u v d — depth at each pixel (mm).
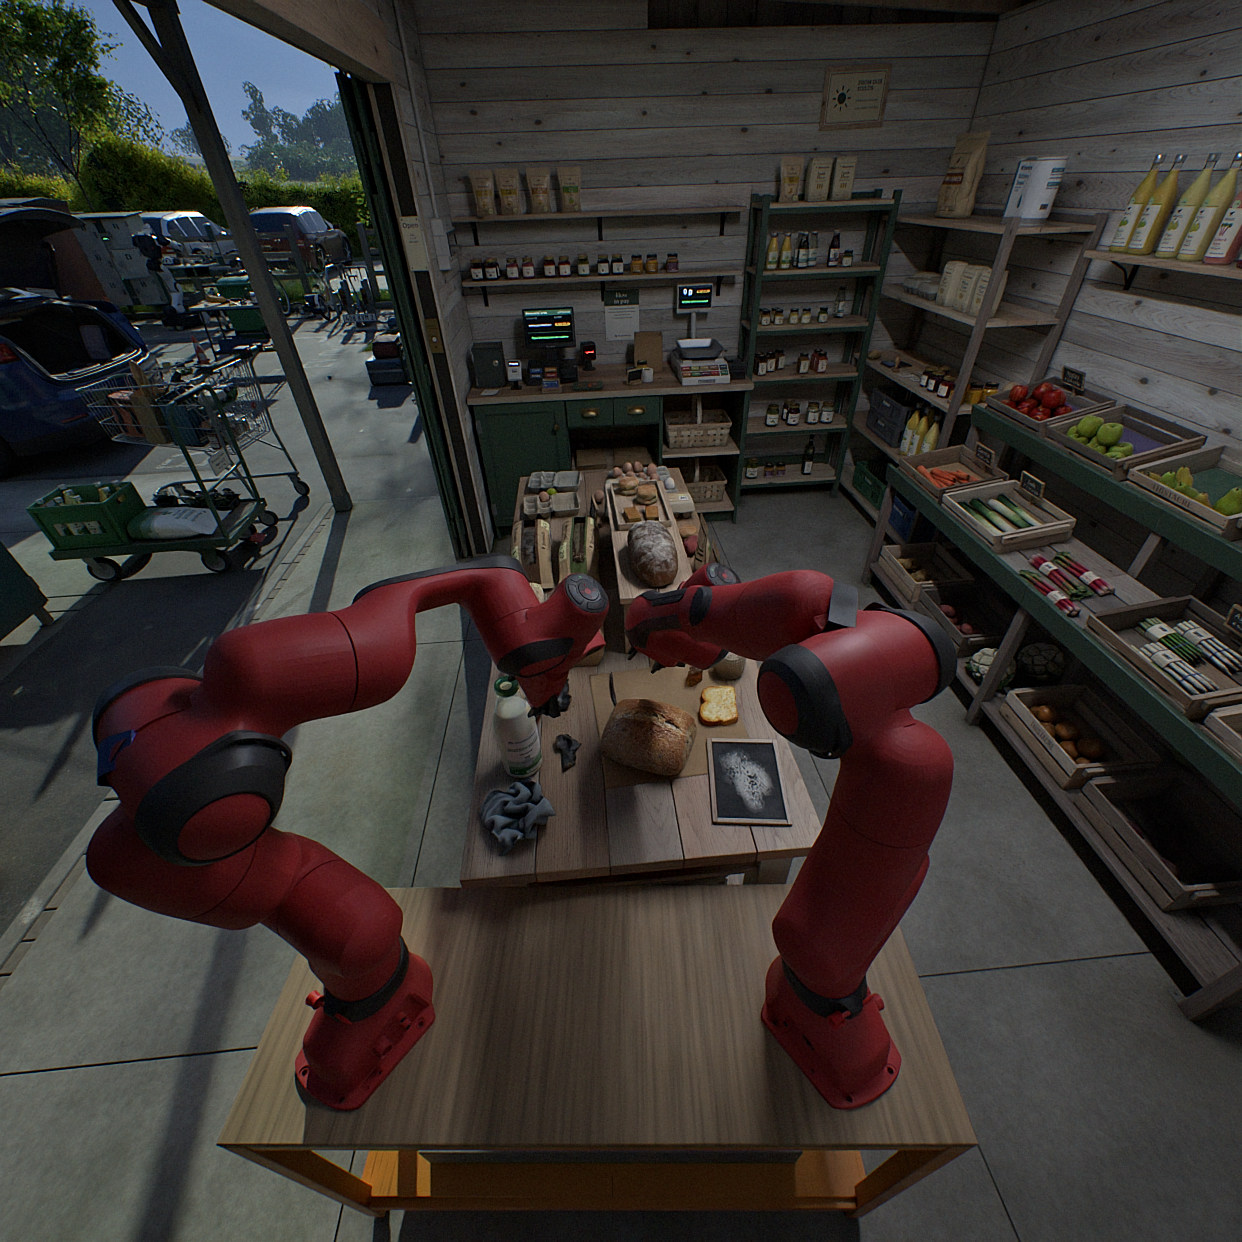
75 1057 1546
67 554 3256
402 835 2048
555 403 3221
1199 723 1494
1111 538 2431
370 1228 1276
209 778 468
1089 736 2127
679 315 3535
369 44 1971
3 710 2616
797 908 688
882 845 592
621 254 3180
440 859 1971
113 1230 1285
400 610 644
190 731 494
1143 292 2216
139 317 10885
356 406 6134
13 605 2936
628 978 982
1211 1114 1389
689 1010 942
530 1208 1201
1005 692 2338
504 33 2725
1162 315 2151
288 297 11254
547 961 1007
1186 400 2088
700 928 1045
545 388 3175
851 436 4112
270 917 715
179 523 3293
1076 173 2468
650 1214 1281
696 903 1081
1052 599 1909
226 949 1756
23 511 4290
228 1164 1367
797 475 4025
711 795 1171
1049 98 2575
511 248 3251
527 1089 866
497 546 3666
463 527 3446
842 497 4081
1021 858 1916
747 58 2849
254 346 3714
